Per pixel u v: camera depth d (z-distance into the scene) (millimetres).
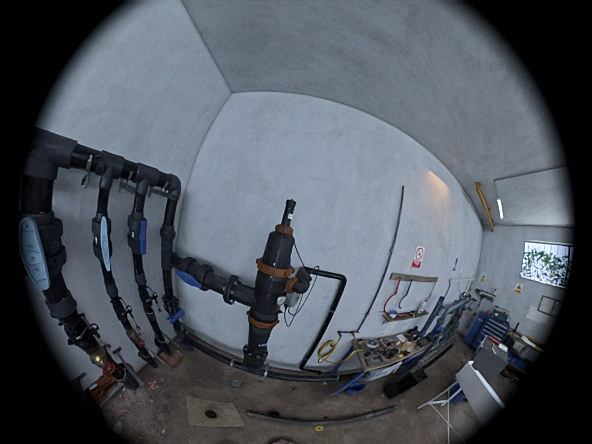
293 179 1343
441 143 951
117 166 223
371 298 1338
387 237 1331
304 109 1334
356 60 548
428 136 1046
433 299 1318
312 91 1237
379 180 1328
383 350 1014
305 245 1346
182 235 1368
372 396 490
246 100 1344
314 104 1332
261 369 998
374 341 1243
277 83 1167
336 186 1337
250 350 928
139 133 395
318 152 1337
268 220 1350
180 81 441
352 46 364
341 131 1330
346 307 1344
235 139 1349
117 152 226
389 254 1332
